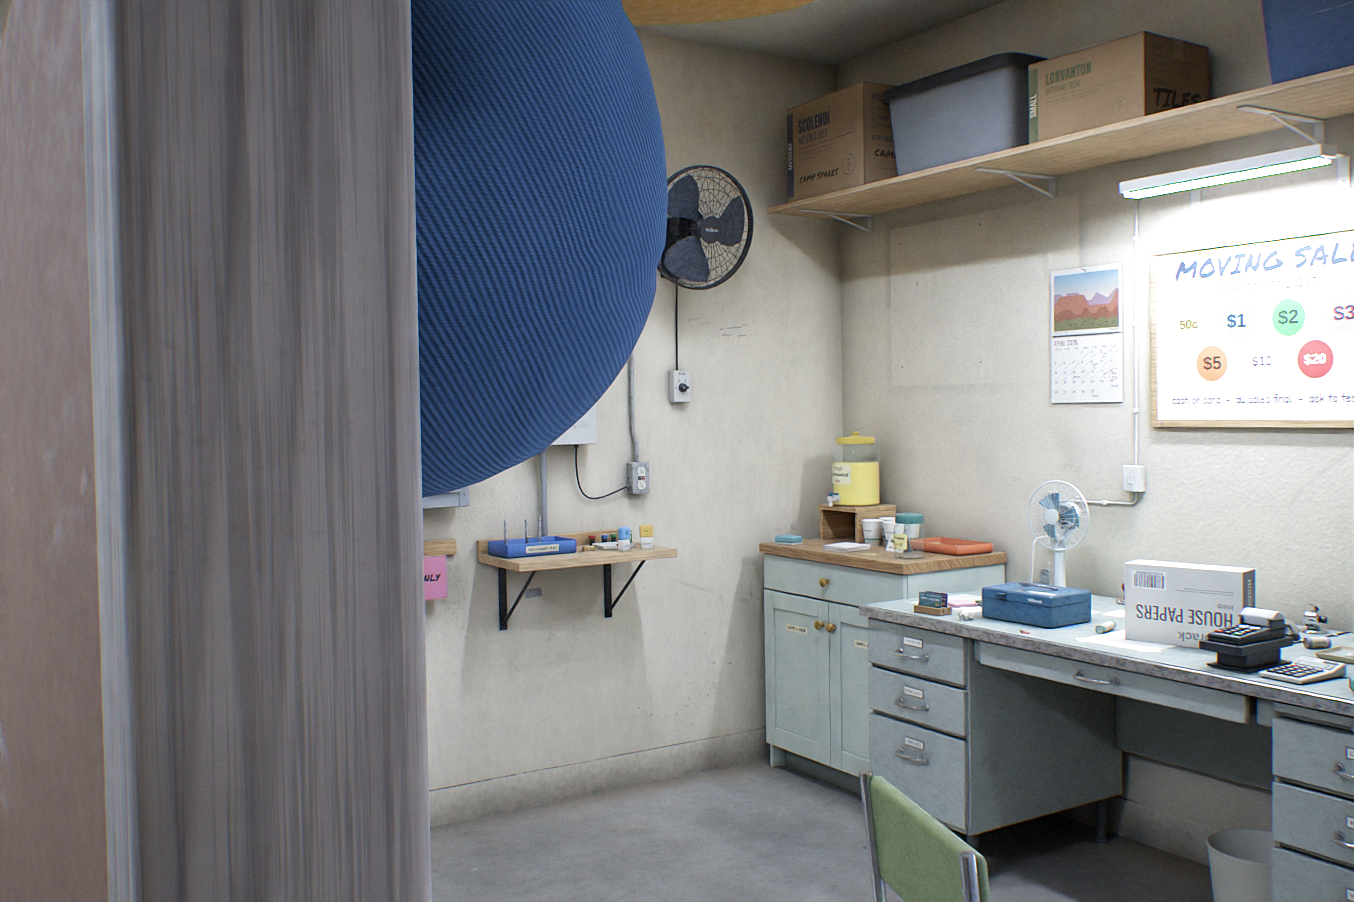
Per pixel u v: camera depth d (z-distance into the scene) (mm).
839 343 5003
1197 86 3505
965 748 3496
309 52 187
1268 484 3456
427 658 4092
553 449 4325
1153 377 3743
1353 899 2556
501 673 4235
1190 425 3641
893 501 4772
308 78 187
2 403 631
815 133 4509
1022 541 4226
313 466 188
